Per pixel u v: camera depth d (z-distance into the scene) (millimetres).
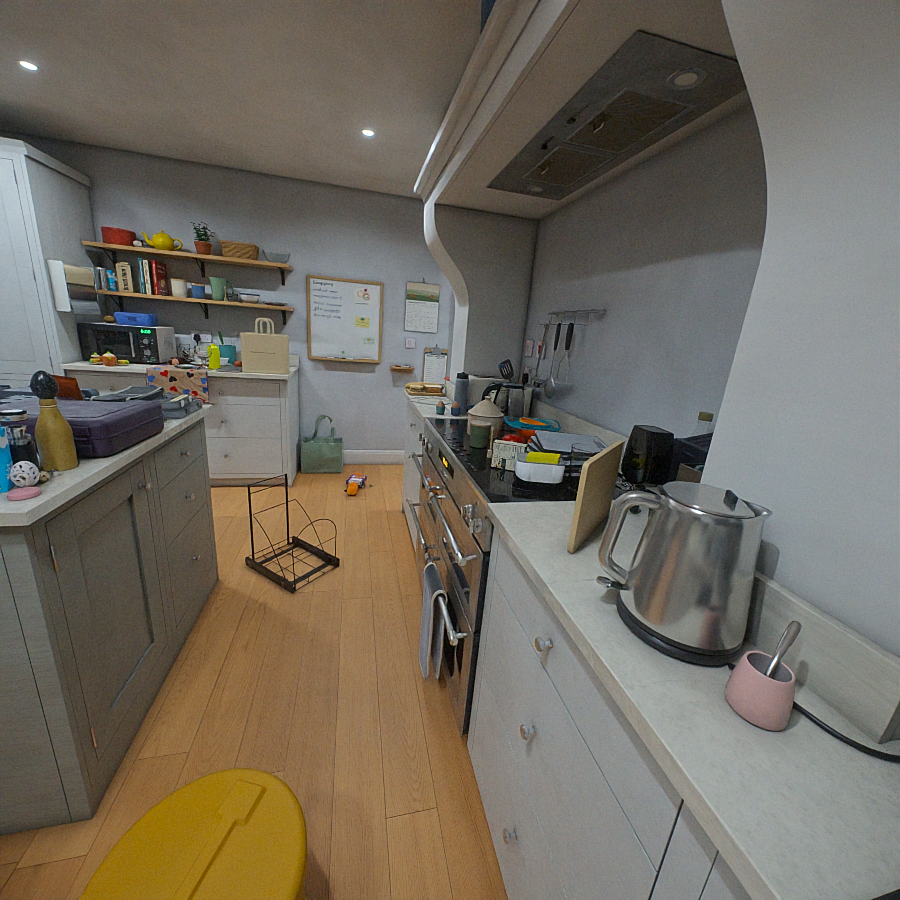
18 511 789
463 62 1613
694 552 526
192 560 1700
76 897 916
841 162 489
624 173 1453
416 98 1894
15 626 873
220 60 1730
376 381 3714
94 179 2851
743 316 1001
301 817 774
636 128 1146
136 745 1242
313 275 3325
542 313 2073
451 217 2023
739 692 472
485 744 1074
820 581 526
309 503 2973
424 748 1305
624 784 531
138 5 1452
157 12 1479
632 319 1401
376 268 3439
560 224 1903
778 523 579
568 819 665
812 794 394
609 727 563
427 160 1843
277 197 3131
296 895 674
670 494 560
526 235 2133
